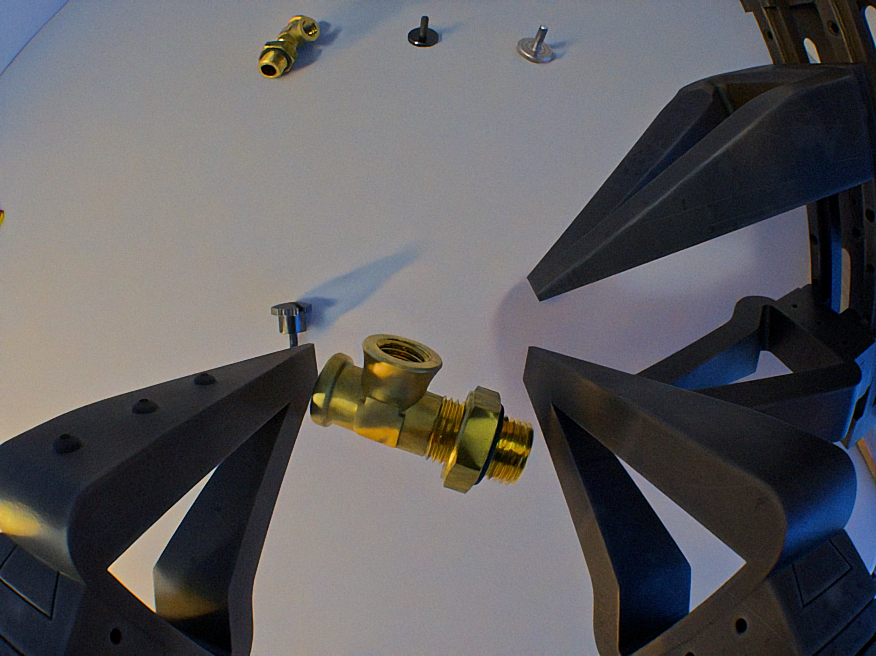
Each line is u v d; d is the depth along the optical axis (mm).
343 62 195
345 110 189
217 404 51
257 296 170
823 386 60
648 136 70
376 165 185
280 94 188
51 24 187
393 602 153
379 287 176
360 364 170
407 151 188
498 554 162
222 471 66
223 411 52
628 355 183
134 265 165
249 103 185
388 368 80
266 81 189
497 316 179
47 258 157
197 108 182
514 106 200
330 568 153
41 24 181
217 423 51
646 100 215
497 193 189
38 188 162
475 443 80
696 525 173
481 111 197
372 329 173
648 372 94
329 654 144
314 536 155
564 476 77
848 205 69
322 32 199
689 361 91
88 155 170
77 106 175
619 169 73
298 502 157
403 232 181
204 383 57
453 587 157
